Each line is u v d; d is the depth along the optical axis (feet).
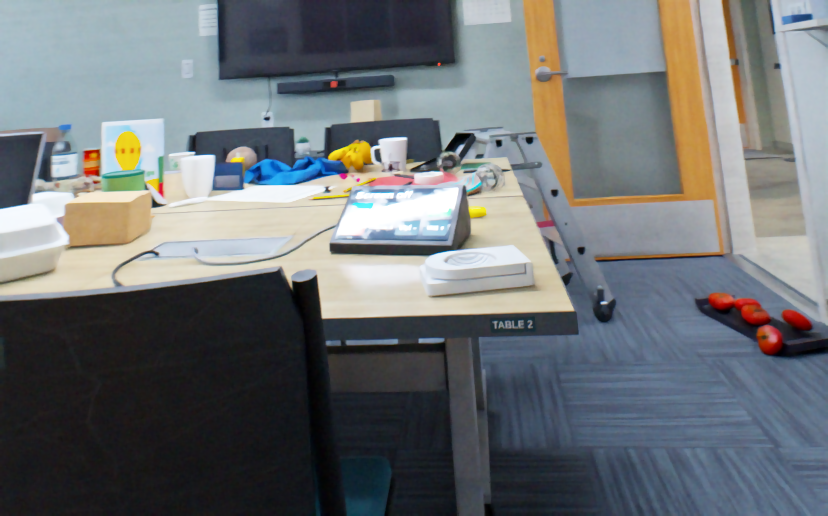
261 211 4.532
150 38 12.766
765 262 9.898
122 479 1.390
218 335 1.442
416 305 2.381
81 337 1.409
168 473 1.401
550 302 2.312
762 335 6.860
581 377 6.588
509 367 6.933
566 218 8.230
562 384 6.468
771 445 5.191
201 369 1.430
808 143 7.571
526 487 4.884
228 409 1.433
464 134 6.407
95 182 6.749
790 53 7.818
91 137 12.636
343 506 1.551
